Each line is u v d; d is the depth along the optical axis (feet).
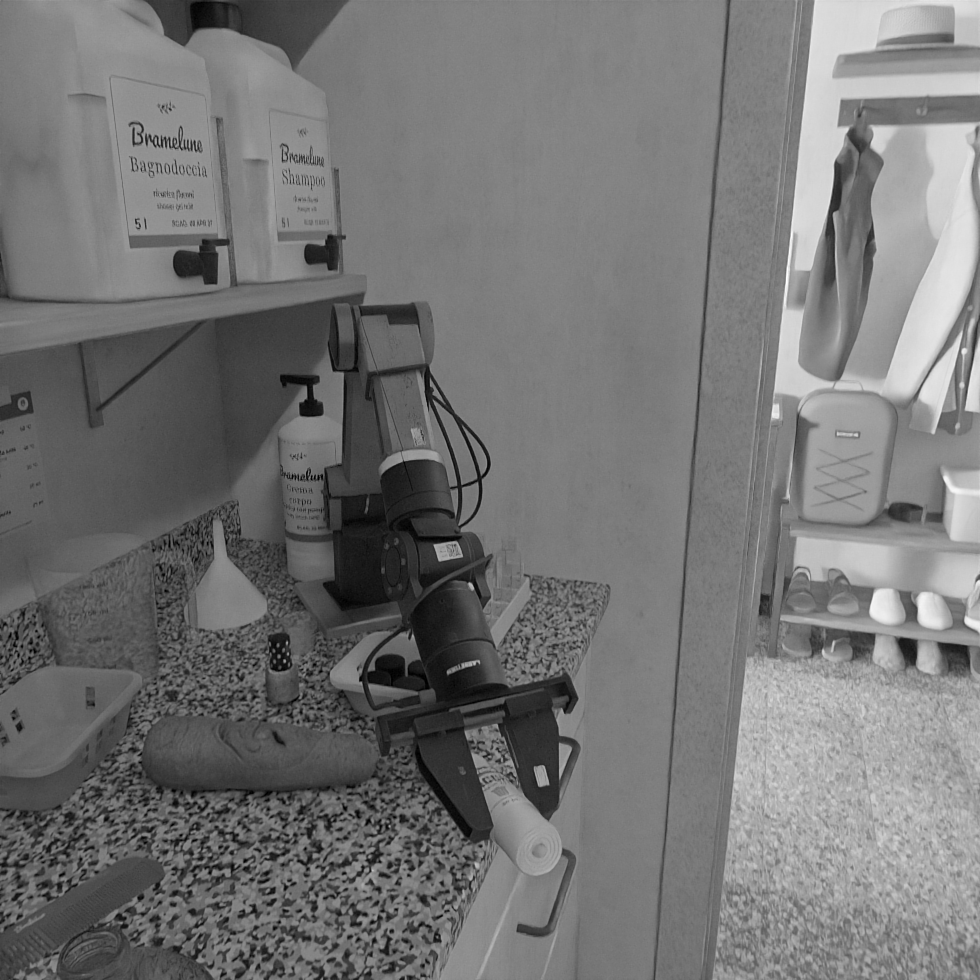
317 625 3.420
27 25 2.211
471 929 2.451
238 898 2.057
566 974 4.198
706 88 3.174
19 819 2.325
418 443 2.453
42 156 2.315
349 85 3.573
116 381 3.515
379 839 2.254
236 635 3.352
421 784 2.473
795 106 3.236
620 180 3.359
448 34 3.395
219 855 2.196
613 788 4.183
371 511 3.412
